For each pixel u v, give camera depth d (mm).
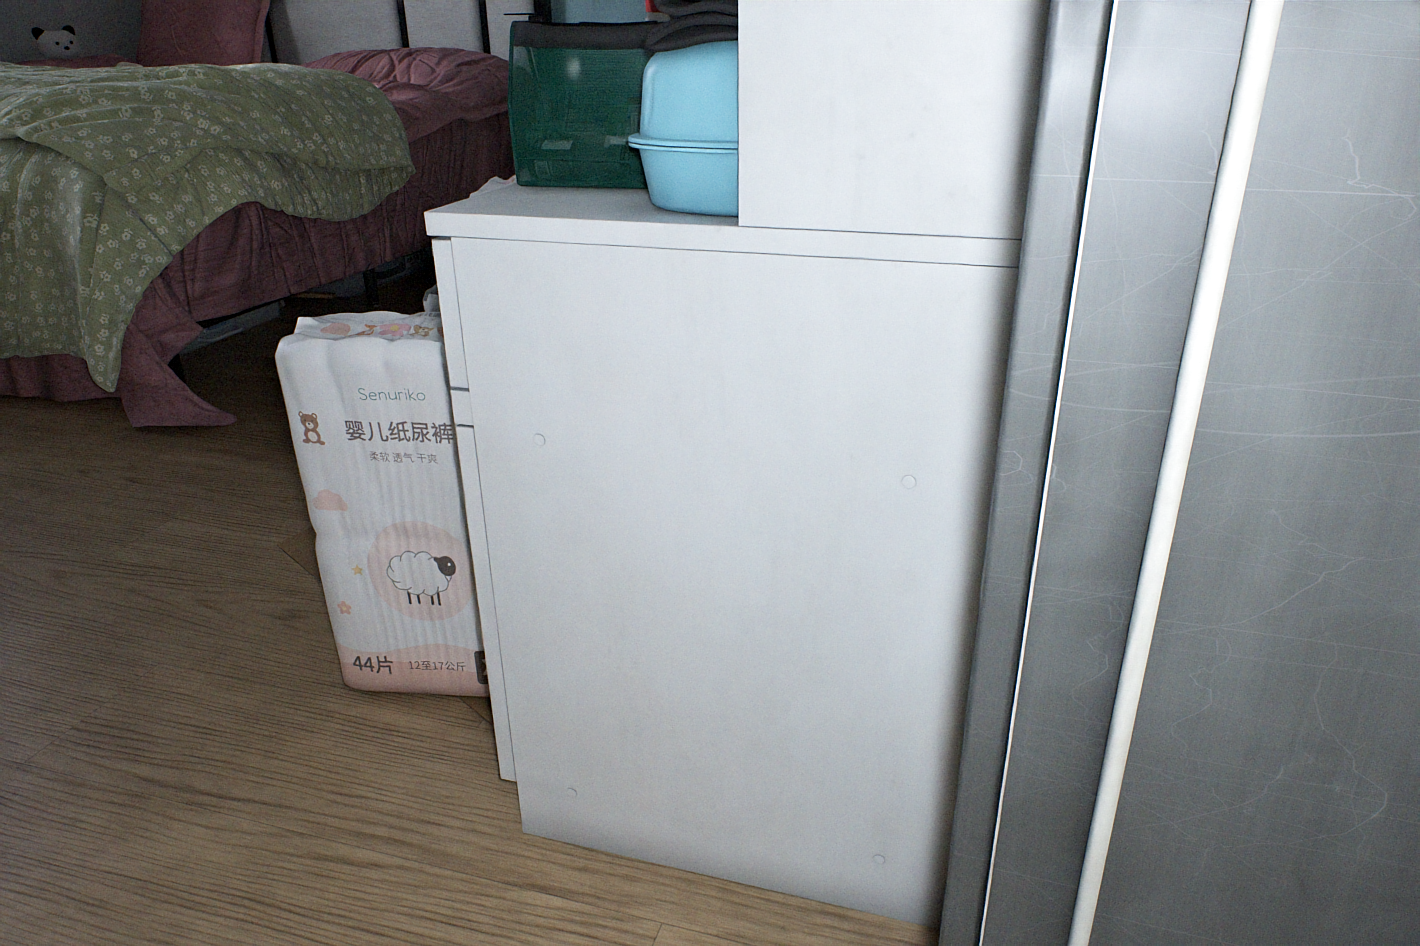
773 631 809
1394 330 287
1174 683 353
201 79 2091
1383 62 263
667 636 843
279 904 920
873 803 851
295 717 1169
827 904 914
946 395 686
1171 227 305
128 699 1203
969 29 591
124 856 975
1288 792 357
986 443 692
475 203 779
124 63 3581
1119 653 367
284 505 1685
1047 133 308
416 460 1063
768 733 854
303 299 2950
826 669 809
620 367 752
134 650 1298
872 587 765
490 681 928
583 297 737
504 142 3302
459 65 3278
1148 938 402
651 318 728
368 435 1053
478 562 874
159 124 1913
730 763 880
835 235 664
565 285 737
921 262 655
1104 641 367
